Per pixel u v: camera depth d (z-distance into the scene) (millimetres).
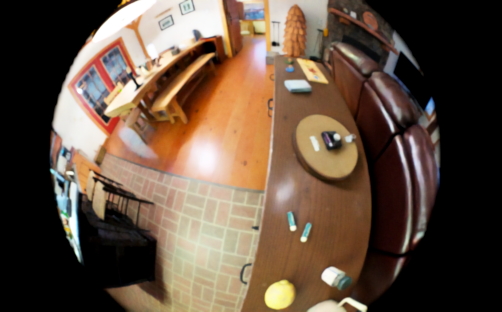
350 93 630
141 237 767
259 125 1404
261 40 3461
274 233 280
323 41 1581
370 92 362
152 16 990
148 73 951
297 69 634
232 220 982
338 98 490
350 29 811
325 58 1770
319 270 204
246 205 1033
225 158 1255
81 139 922
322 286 169
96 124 1342
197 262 803
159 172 1253
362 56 342
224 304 556
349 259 192
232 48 2372
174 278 688
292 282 201
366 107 450
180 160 1296
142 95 900
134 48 1581
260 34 4253
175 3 877
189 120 1568
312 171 327
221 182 1146
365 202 267
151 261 714
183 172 1227
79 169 734
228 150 1293
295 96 501
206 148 1331
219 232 939
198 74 2253
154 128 1556
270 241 271
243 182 1129
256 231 923
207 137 1397
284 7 1108
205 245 886
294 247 254
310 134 373
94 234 237
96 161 1332
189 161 1279
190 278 709
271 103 1560
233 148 1298
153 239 863
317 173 316
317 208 294
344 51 479
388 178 286
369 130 469
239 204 1042
